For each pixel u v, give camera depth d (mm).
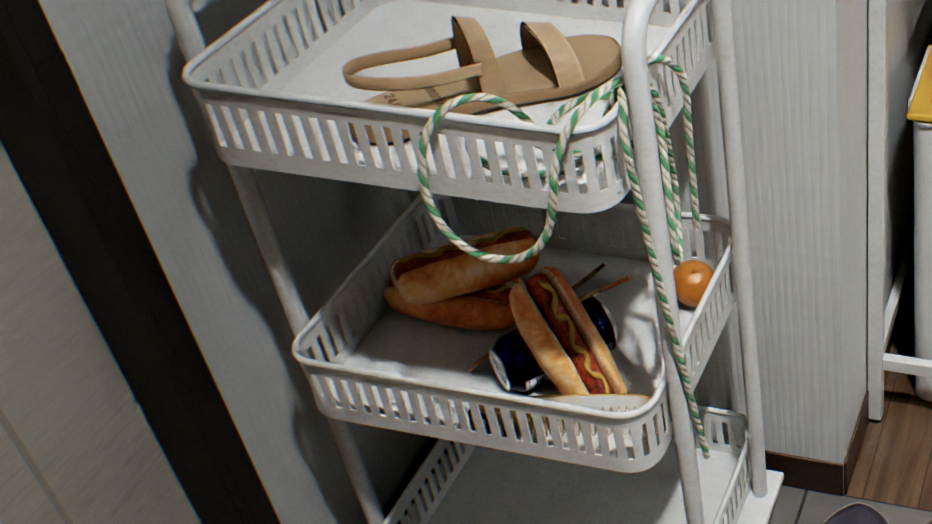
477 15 1198
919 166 1464
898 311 1837
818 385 1475
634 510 1469
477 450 1551
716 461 1528
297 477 1328
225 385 1193
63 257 1043
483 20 1189
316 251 1307
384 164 959
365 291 1266
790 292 1393
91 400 1100
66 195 990
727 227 1301
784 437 1549
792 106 1235
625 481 1505
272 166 992
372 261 1271
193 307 1135
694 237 1377
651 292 1325
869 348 1603
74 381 1078
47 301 1038
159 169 1070
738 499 1446
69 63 961
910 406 1712
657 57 963
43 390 1046
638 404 1145
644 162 946
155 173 1066
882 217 1465
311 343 1187
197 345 1141
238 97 954
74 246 1029
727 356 1483
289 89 1092
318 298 1322
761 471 1458
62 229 1019
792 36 1184
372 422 1176
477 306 1253
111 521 1143
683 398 1109
